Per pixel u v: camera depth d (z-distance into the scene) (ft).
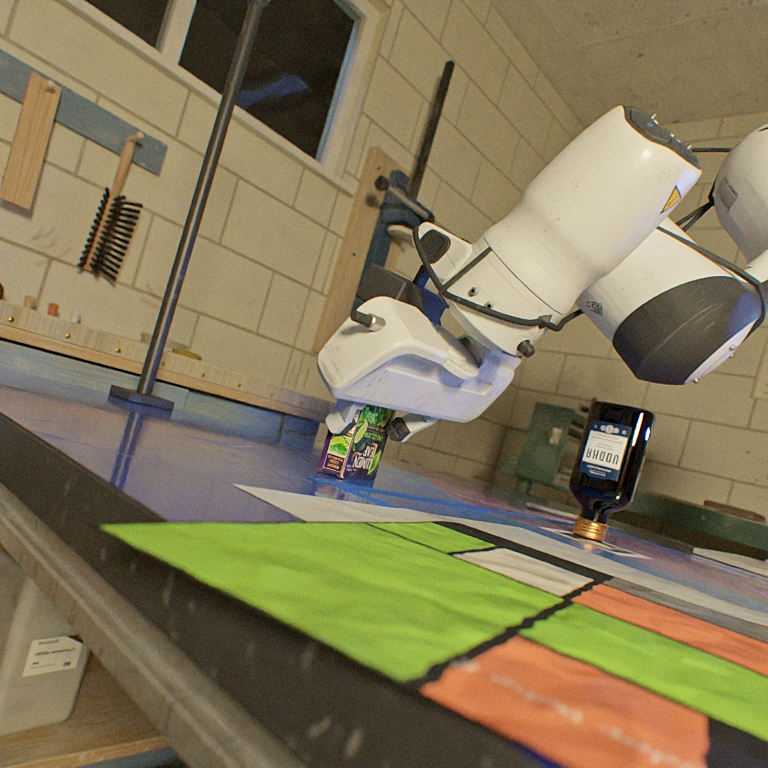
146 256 5.206
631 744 0.421
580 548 1.664
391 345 1.397
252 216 5.851
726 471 7.663
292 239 6.224
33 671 3.242
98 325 5.035
